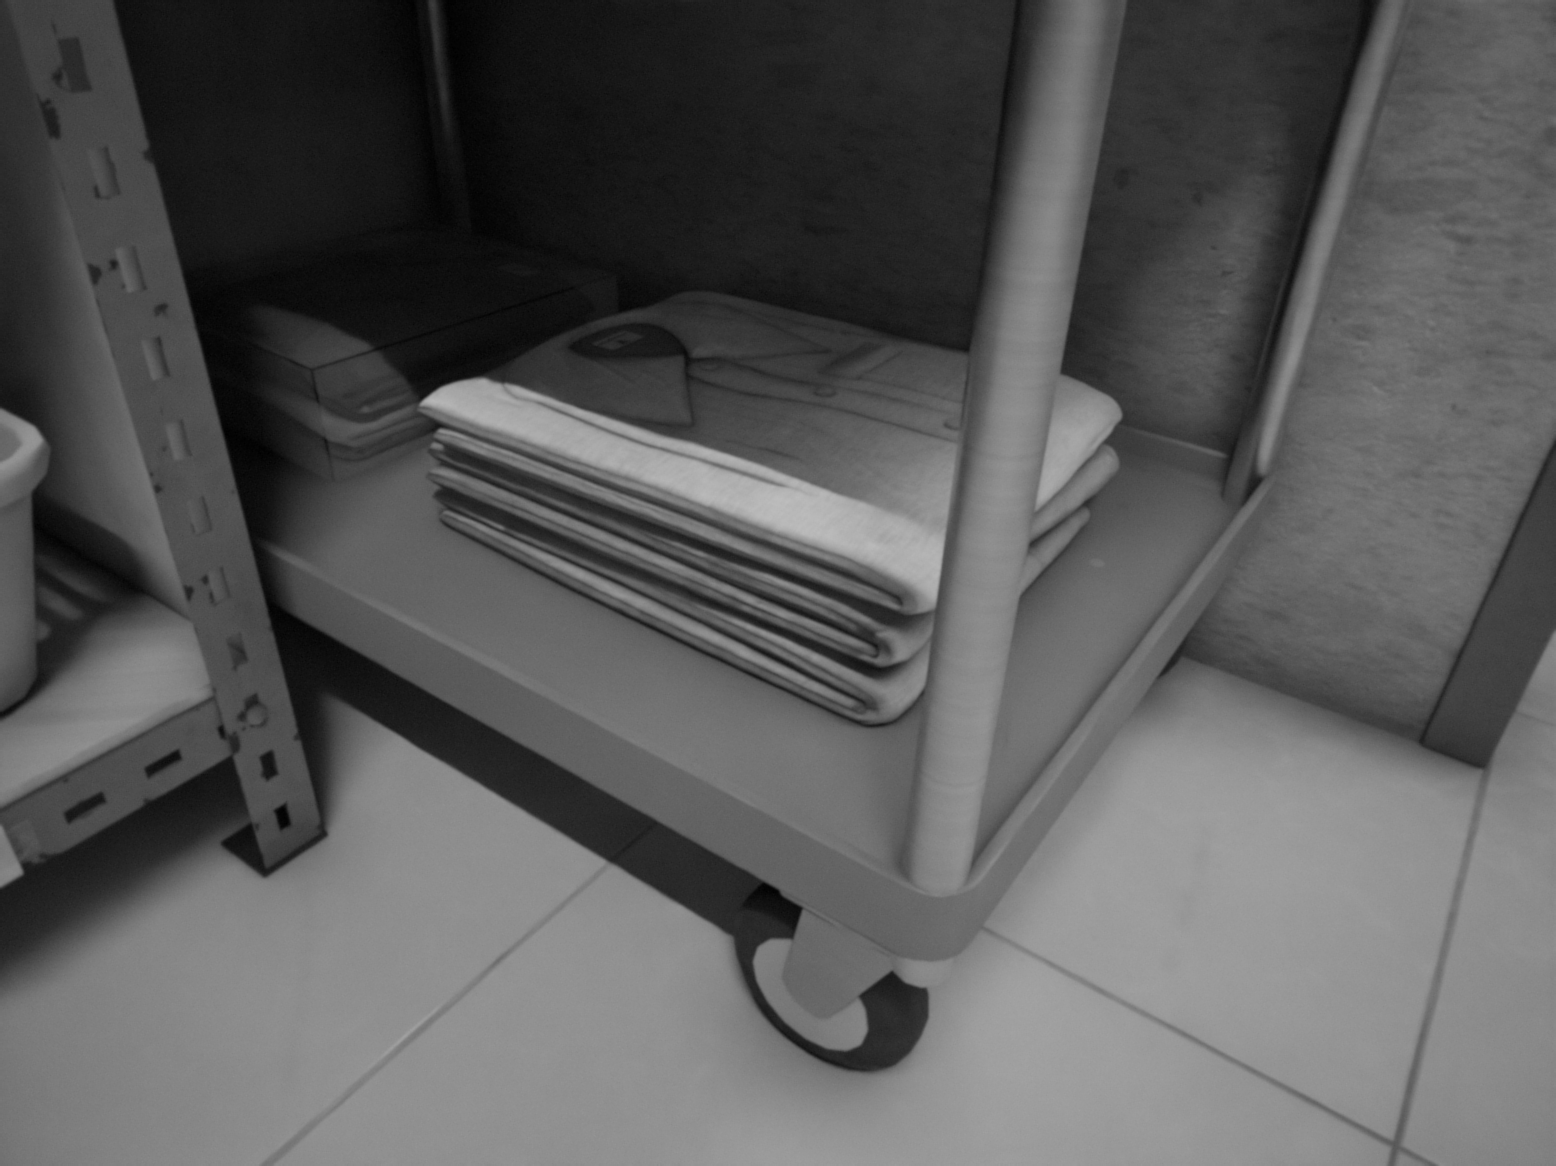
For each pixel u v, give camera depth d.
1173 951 0.594
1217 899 0.626
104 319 0.450
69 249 0.499
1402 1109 0.521
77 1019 0.538
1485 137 0.589
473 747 0.714
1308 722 0.763
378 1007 0.549
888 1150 0.496
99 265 0.441
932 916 0.403
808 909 0.454
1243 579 0.772
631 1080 0.521
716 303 0.741
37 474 0.480
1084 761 0.488
